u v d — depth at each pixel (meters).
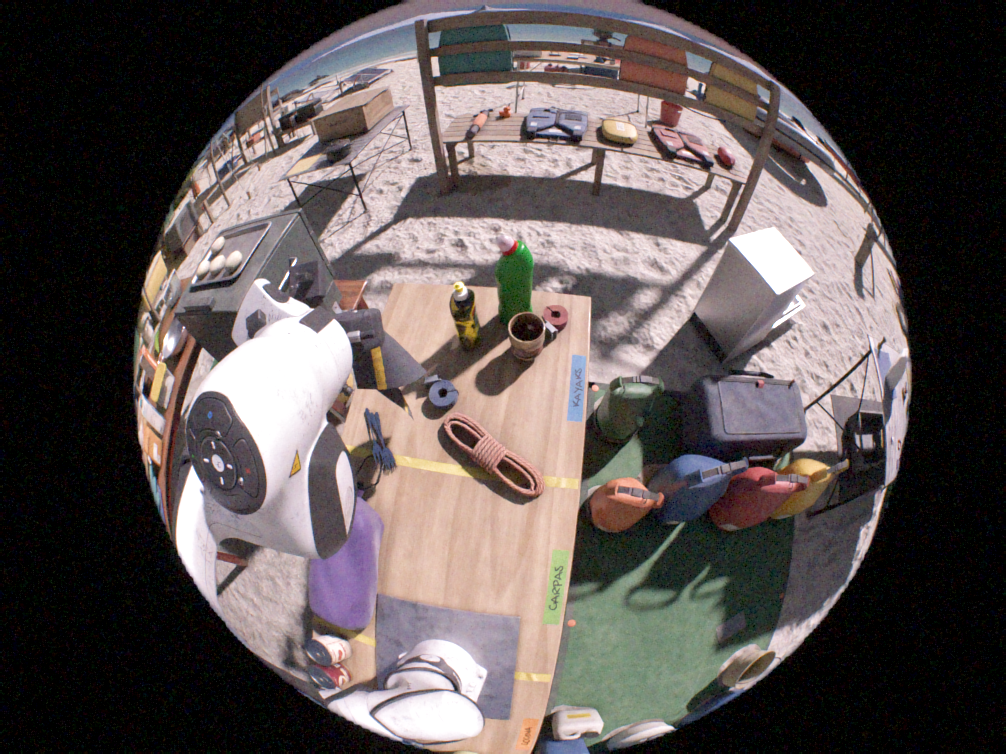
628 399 1.255
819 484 0.959
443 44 1.281
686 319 1.795
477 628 0.579
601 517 1.196
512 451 0.766
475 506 0.711
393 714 0.212
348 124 1.962
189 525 0.134
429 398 0.825
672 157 1.910
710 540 1.272
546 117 2.018
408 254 2.045
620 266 1.966
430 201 2.299
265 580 1.150
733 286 1.367
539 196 2.286
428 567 0.648
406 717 0.211
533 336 0.857
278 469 0.153
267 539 0.189
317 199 2.474
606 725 0.839
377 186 2.462
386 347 0.498
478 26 1.157
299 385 0.188
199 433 0.125
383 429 0.790
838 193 3.119
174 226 1.912
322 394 0.224
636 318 1.796
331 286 1.024
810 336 1.752
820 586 1.013
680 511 1.098
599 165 2.057
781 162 3.077
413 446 0.772
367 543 0.573
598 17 0.997
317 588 0.501
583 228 2.120
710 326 1.635
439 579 0.637
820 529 1.198
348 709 0.193
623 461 1.461
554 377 0.845
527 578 0.639
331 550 0.214
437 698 0.255
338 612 0.484
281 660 0.886
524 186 2.350
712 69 1.133
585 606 1.181
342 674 0.457
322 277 0.288
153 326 2.015
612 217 2.179
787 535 1.225
